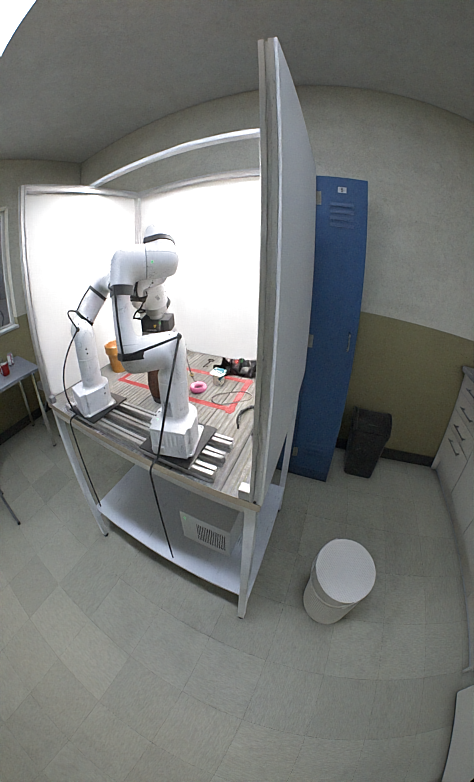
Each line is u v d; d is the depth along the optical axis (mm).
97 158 2019
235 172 945
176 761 296
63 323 960
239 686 649
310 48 709
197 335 1377
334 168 1321
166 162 1781
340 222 1109
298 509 1554
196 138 1600
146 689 592
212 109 1443
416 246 1265
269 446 488
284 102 267
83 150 1832
